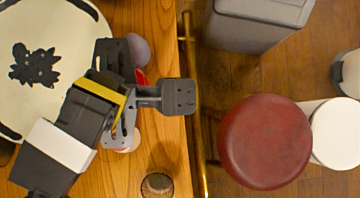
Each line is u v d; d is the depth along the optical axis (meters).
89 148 0.303
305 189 1.971
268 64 1.870
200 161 1.576
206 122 1.796
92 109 0.309
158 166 0.715
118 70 0.412
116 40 0.401
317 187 1.991
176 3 1.715
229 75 1.815
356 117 1.361
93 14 0.557
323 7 1.941
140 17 0.686
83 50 0.557
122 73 0.427
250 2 1.127
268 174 1.108
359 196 2.074
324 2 1.941
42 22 0.532
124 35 0.680
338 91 1.985
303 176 1.963
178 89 0.412
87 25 0.555
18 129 0.531
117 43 0.403
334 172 2.016
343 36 1.986
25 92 0.531
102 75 0.347
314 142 1.322
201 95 1.781
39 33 0.532
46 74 0.540
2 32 0.511
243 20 1.235
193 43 1.544
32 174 0.282
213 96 1.798
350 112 1.352
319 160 1.338
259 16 1.175
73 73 0.554
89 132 0.304
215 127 1.811
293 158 1.129
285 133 1.116
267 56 1.866
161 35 0.701
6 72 0.519
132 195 0.703
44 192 0.286
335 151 1.343
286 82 1.904
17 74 0.525
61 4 0.539
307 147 1.143
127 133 0.437
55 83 0.546
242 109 1.078
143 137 0.704
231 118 1.074
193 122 1.562
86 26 0.555
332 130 1.333
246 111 1.078
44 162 0.287
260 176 1.101
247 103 1.086
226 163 1.084
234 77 1.823
